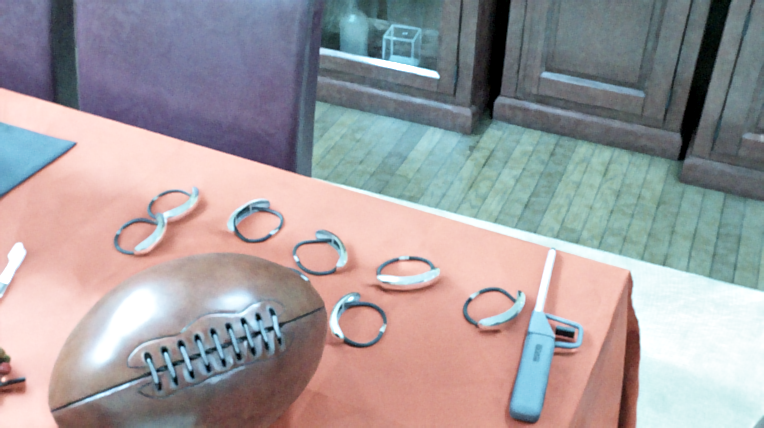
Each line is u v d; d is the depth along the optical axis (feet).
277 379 2.667
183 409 2.527
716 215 8.339
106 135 4.437
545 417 3.030
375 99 9.631
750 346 6.916
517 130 9.514
